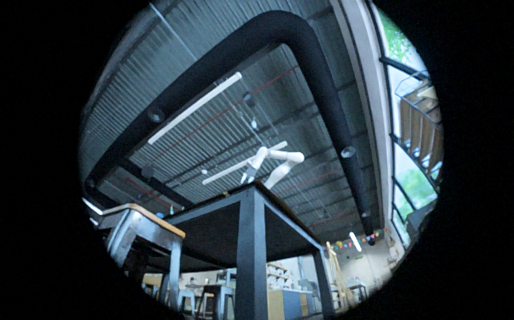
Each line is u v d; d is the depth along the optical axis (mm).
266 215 1062
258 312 459
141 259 721
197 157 4899
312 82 2597
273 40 2223
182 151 4694
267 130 4335
